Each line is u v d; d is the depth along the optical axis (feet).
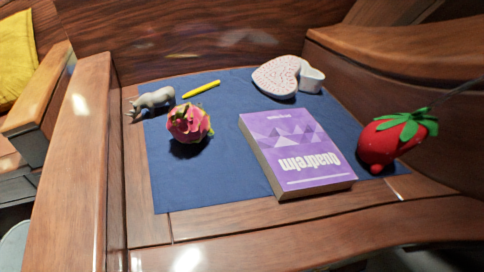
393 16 1.811
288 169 0.993
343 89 1.210
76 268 0.671
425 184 0.823
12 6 1.783
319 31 1.263
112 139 1.213
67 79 1.951
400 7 1.780
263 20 1.331
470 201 0.751
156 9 1.341
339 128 1.151
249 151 1.221
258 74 1.482
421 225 0.736
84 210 0.784
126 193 1.275
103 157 0.930
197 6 1.303
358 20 2.031
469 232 0.695
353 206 0.886
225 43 1.578
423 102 0.828
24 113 1.364
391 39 0.974
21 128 1.341
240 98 1.502
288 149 1.055
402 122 0.730
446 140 0.791
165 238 1.071
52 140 1.079
